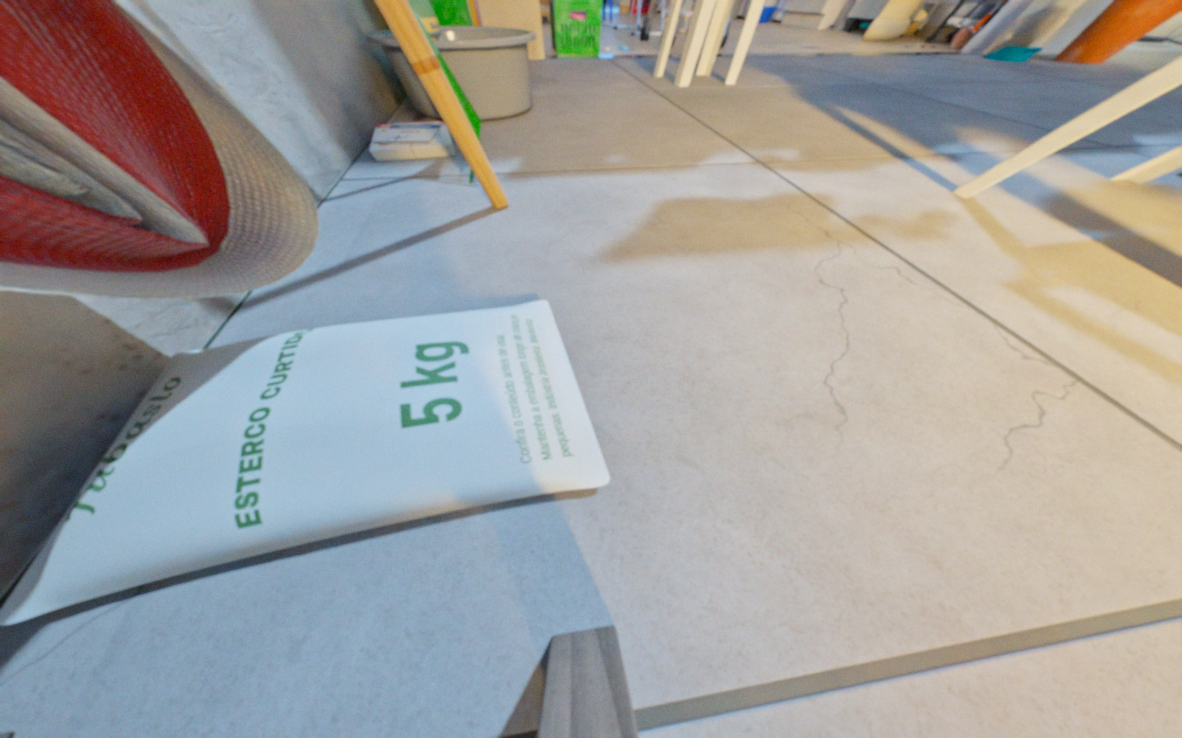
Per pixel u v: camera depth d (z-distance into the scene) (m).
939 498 0.227
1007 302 0.370
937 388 0.290
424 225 0.477
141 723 0.156
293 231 0.245
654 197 0.546
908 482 0.235
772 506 0.223
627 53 1.694
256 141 0.196
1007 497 0.228
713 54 1.224
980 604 0.188
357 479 0.172
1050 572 0.199
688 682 0.166
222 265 0.230
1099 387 0.292
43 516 0.206
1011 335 0.337
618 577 0.196
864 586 0.194
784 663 0.171
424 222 0.483
